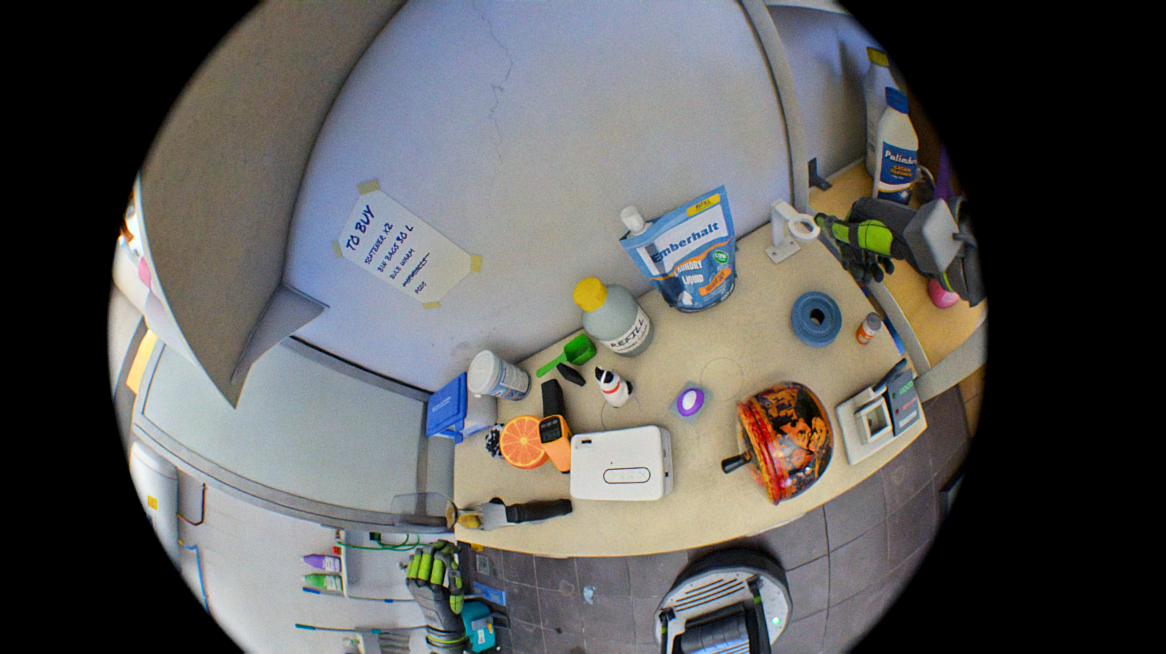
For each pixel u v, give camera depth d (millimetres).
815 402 142
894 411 95
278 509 249
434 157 244
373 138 203
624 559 865
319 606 465
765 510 191
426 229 322
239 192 92
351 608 607
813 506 148
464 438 645
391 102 175
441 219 315
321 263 325
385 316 456
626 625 647
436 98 186
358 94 152
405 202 283
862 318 174
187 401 145
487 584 1206
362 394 562
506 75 178
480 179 278
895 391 99
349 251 321
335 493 383
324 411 456
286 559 518
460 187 283
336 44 69
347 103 155
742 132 218
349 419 503
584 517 348
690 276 332
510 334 548
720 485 248
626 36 140
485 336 545
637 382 399
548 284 441
